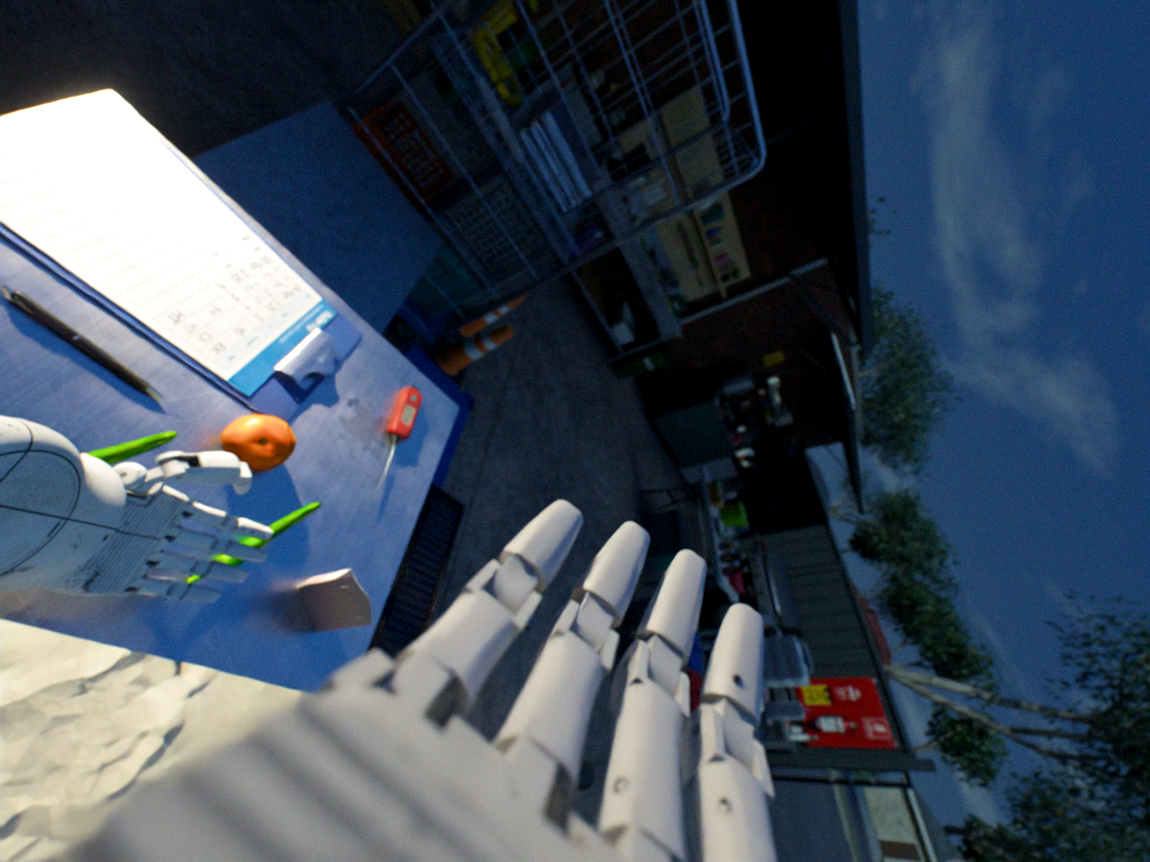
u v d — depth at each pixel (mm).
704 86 3173
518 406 2721
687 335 4946
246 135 906
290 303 586
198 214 512
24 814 297
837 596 5025
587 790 2229
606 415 4143
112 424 396
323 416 588
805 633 4975
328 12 2159
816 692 4497
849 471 5623
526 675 2066
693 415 5175
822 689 4487
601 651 88
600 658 83
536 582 91
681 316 4393
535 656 86
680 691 90
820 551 5442
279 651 463
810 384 5423
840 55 1999
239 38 1642
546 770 56
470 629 70
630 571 106
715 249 3986
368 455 635
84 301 403
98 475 218
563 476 2993
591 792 2254
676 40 2984
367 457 632
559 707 67
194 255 495
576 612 92
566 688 71
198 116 1414
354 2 2384
